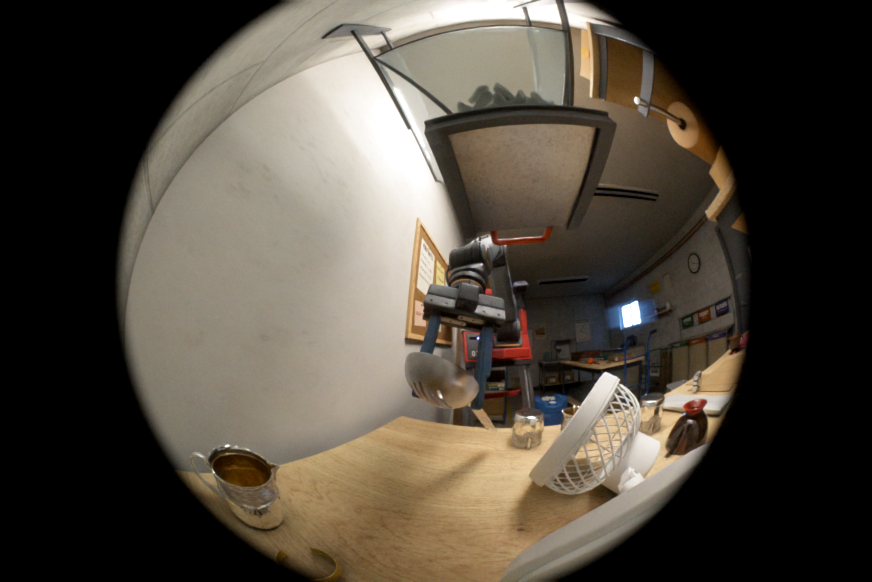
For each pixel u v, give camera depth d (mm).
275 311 259
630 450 78
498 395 899
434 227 1194
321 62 222
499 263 741
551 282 3558
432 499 157
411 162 883
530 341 4521
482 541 67
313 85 249
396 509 128
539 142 140
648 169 781
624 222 1567
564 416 295
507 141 148
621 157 854
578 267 2915
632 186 1059
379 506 129
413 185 897
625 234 1766
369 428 443
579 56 296
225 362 150
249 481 59
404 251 772
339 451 254
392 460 263
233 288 183
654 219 1283
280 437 197
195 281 118
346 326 435
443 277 1276
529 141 142
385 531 83
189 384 76
